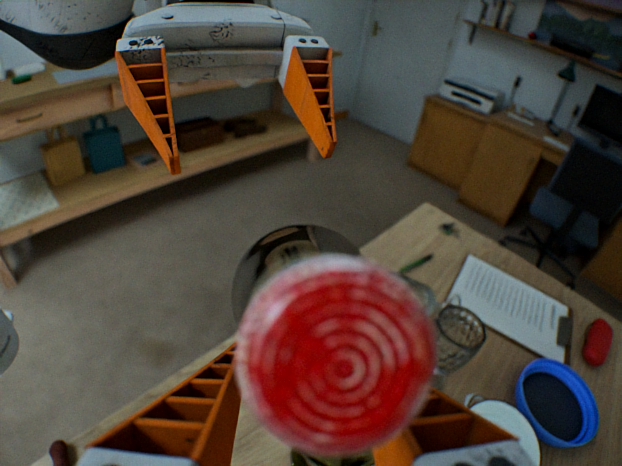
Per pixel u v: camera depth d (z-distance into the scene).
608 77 1.892
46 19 0.214
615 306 1.840
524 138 1.986
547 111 2.317
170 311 1.482
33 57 1.424
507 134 2.057
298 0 2.443
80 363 1.210
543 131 2.058
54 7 0.207
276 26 0.177
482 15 2.202
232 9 0.175
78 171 1.684
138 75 0.144
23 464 0.877
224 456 0.077
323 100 0.170
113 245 1.751
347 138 3.259
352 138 3.276
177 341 1.370
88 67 0.271
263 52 0.183
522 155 2.037
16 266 1.522
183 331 1.412
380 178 2.701
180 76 0.184
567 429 0.496
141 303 1.490
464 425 0.070
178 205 2.100
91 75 1.263
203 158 2.002
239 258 1.805
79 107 1.269
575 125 2.201
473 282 0.778
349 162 2.852
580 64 1.994
